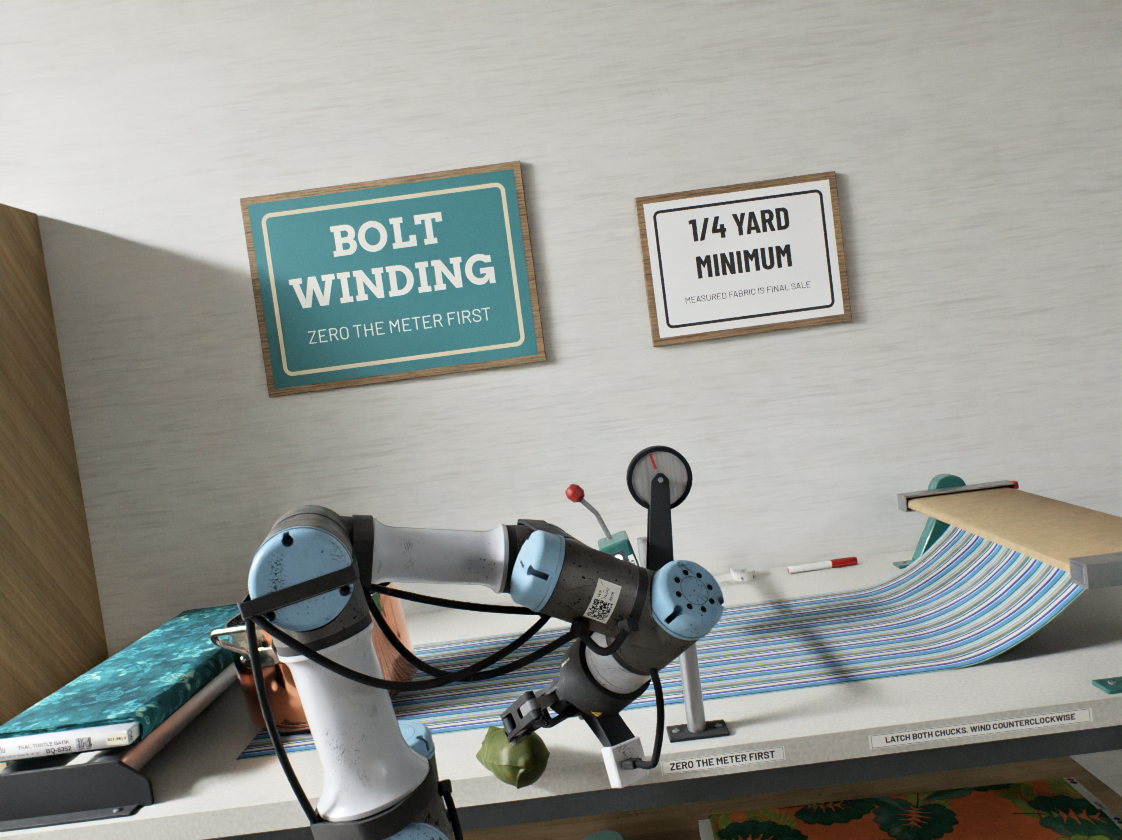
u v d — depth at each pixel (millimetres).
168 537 1790
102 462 1782
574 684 808
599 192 1745
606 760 814
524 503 1780
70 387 1775
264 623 638
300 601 646
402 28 1731
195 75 1739
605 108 1736
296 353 1755
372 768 677
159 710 1133
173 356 1770
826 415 1766
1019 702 1021
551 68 1733
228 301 1763
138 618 1799
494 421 1772
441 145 1743
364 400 1771
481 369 1756
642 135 1739
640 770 817
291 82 1738
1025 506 1422
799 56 1728
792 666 1224
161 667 1282
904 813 1321
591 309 1758
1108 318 1751
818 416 1766
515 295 1745
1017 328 1753
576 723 1129
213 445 1779
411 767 696
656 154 1740
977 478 1770
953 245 1745
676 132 1738
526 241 1740
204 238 1756
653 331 1747
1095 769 1801
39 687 1568
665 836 1516
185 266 1760
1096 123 1730
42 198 1754
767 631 1387
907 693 1087
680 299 1743
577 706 817
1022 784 1358
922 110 1732
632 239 1750
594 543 1783
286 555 644
